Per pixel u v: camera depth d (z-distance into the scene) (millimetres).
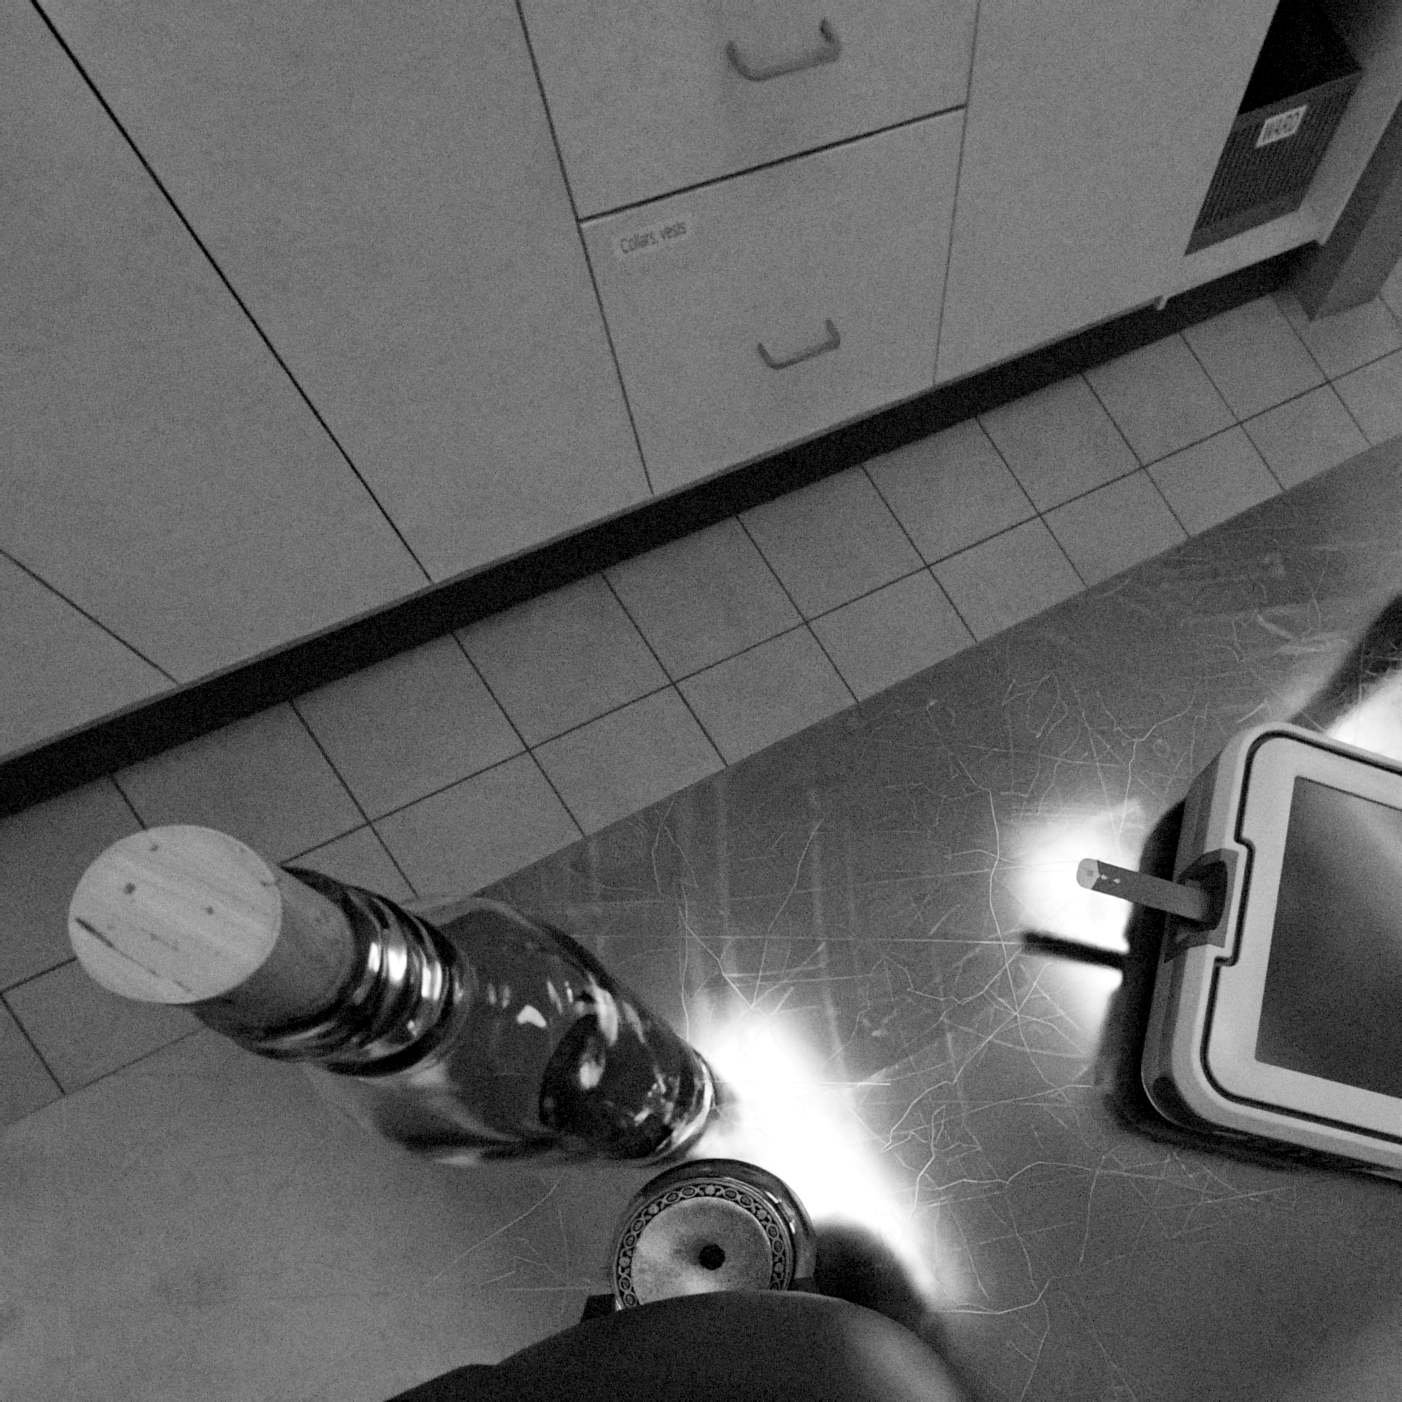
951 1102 156
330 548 818
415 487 813
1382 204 1219
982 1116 157
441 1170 138
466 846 1005
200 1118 132
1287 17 1129
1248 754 152
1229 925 144
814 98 718
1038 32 775
